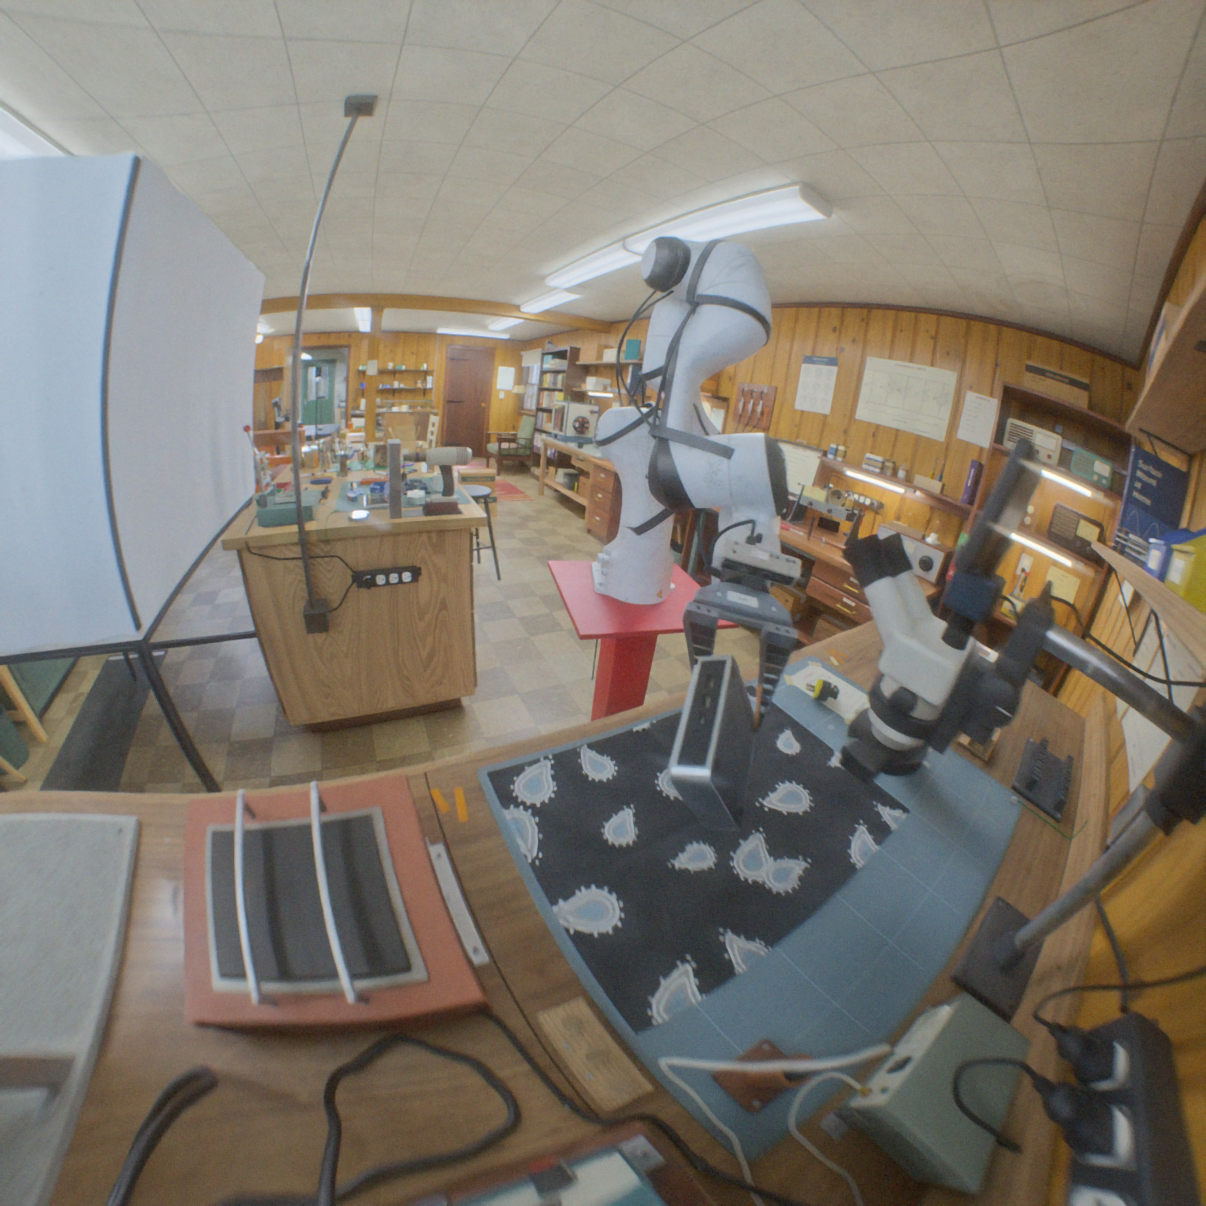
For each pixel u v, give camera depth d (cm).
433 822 38.3
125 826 16.7
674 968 27.1
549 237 197.9
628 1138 8.9
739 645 259.4
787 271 198.1
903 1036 16.0
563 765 49.1
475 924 28.9
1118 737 37.5
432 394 666.5
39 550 22.2
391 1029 16.3
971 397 171.2
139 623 46.0
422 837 30.4
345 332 534.9
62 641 29.3
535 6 26.3
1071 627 136.1
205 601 196.5
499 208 155.4
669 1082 16.0
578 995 24.1
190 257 40.4
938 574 178.2
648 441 75.2
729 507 56.5
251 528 101.3
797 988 24.4
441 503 132.4
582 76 57.0
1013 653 25.7
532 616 258.2
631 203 146.8
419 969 19.0
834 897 33.9
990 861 34.1
